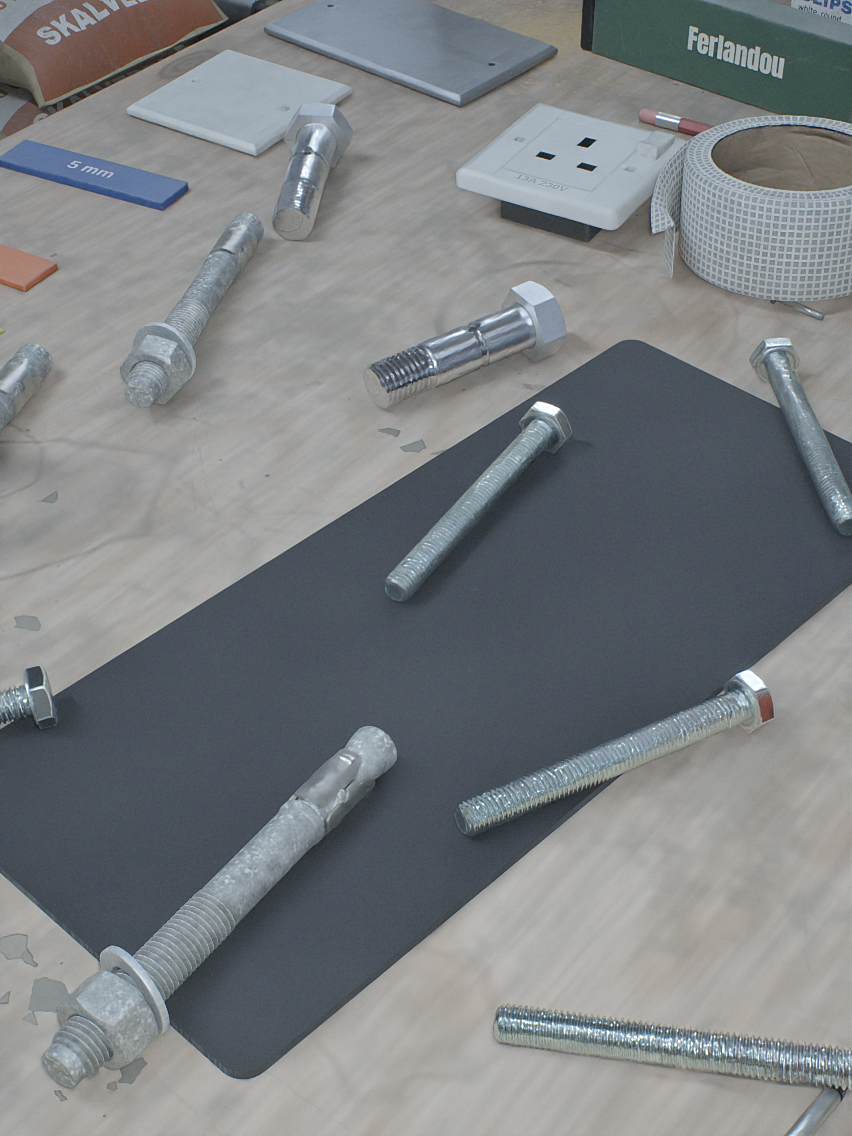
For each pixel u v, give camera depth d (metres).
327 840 0.584
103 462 0.743
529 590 0.676
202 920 0.539
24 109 2.544
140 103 0.973
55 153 0.935
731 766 0.614
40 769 0.607
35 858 0.578
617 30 1.016
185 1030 0.529
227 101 0.975
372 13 1.061
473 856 0.579
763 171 0.876
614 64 1.025
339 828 0.588
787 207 0.794
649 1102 0.515
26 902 0.570
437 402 0.776
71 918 0.560
